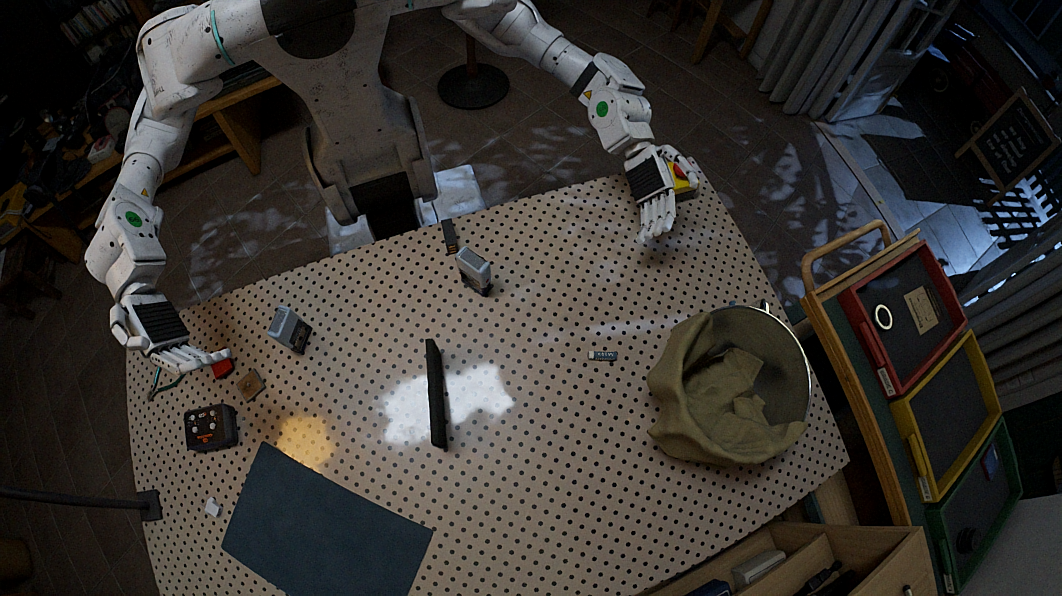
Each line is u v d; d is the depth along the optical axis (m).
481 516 0.611
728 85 2.224
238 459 0.619
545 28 0.740
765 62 2.107
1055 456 0.793
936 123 2.395
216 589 0.510
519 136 1.955
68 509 1.065
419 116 0.700
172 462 0.600
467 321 0.747
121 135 1.279
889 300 0.759
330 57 0.480
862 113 2.194
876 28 1.483
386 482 0.626
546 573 0.575
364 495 0.615
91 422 1.269
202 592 0.502
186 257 1.643
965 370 0.685
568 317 0.756
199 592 0.501
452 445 0.658
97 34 1.491
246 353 0.702
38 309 1.466
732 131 2.051
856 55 1.667
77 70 1.564
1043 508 0.423
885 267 0.748
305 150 0.662
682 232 0.839
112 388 1.351
